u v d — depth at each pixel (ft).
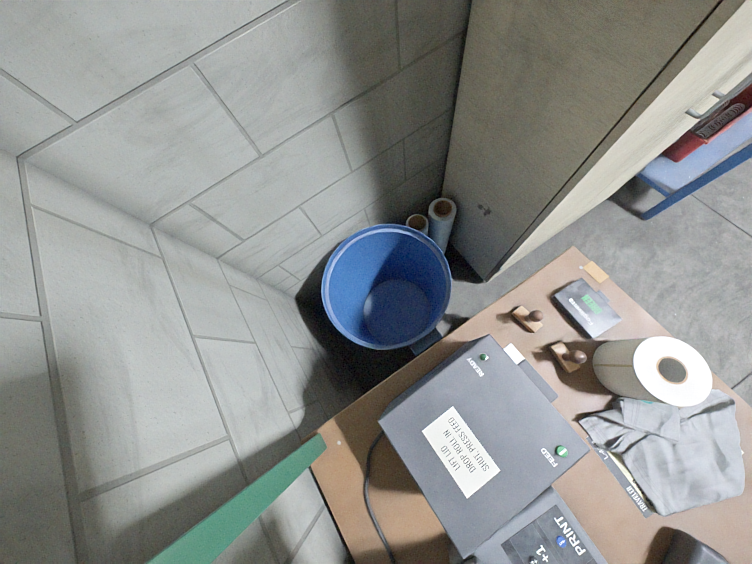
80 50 1.129
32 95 1.152
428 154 3.148
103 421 0.930
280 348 2.587
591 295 1.783
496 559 1.350
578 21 1.435
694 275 4.357
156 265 1.693
